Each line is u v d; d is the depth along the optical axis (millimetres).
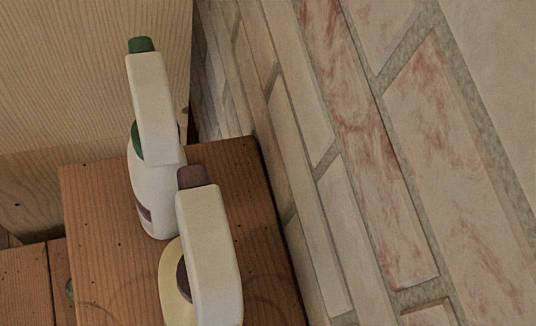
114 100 658
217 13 651
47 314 984
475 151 211
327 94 348
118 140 764
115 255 496
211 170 543
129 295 484
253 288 503
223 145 555
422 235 265
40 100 618
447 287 254
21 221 975
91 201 512
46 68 564
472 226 222
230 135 724
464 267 232
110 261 493
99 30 527
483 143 209
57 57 551
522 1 173
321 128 372
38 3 473
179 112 730
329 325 444
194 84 980
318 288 454
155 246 504
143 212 438
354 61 301
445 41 221
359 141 312
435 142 237
